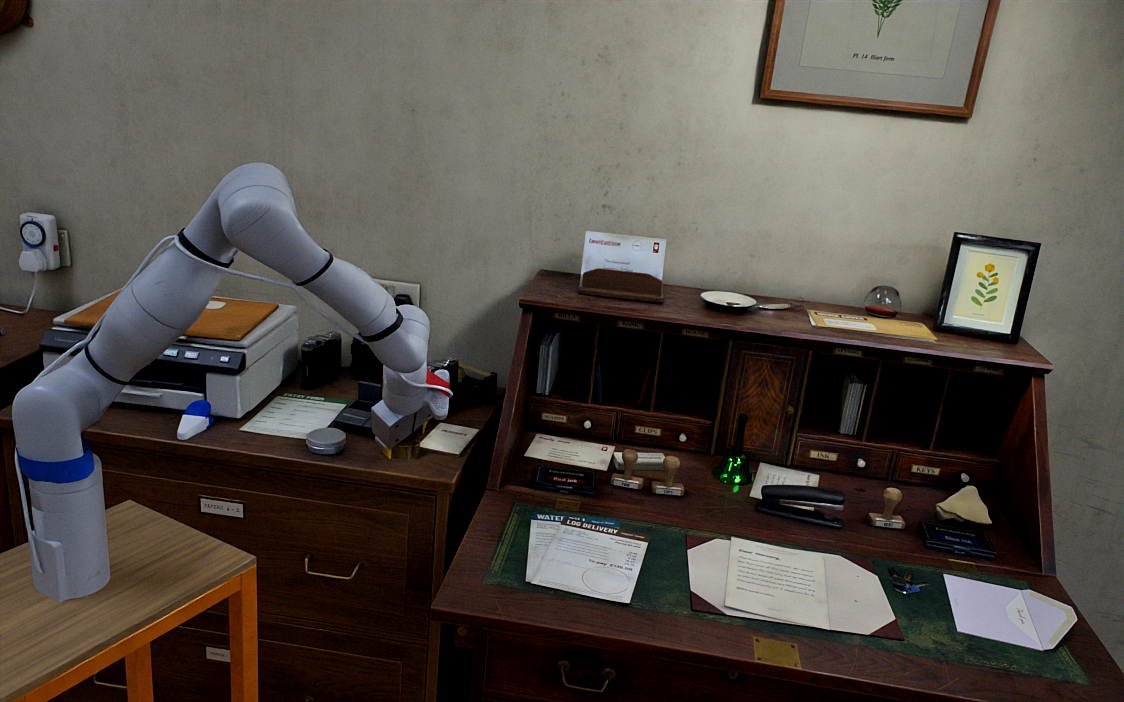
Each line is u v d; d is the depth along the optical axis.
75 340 1.795
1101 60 1.737
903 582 1.451
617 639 1.261
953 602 1.421
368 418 1.810
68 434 1.275
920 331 1.771
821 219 1.901
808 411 1.929
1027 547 1.601
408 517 1.693
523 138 1.934
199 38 1.966
